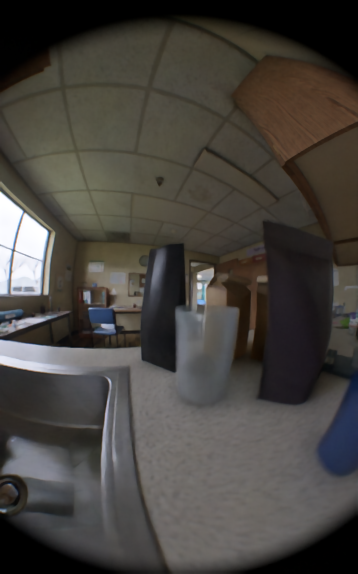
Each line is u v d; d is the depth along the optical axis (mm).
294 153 109
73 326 2489
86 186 986
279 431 75
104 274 2788
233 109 257
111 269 2848
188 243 3075
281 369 129
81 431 146
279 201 1136
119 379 196
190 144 639
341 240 336
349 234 260
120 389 169
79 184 921
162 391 179
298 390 109
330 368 132
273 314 141
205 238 2721
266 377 142
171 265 258
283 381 125
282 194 997
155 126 456
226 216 1775
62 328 1966
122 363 258
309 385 101
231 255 3466
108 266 2816
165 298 254
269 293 143
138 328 3139
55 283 1738
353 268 781
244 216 1688
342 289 975
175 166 907
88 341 2243
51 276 1598
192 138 576
